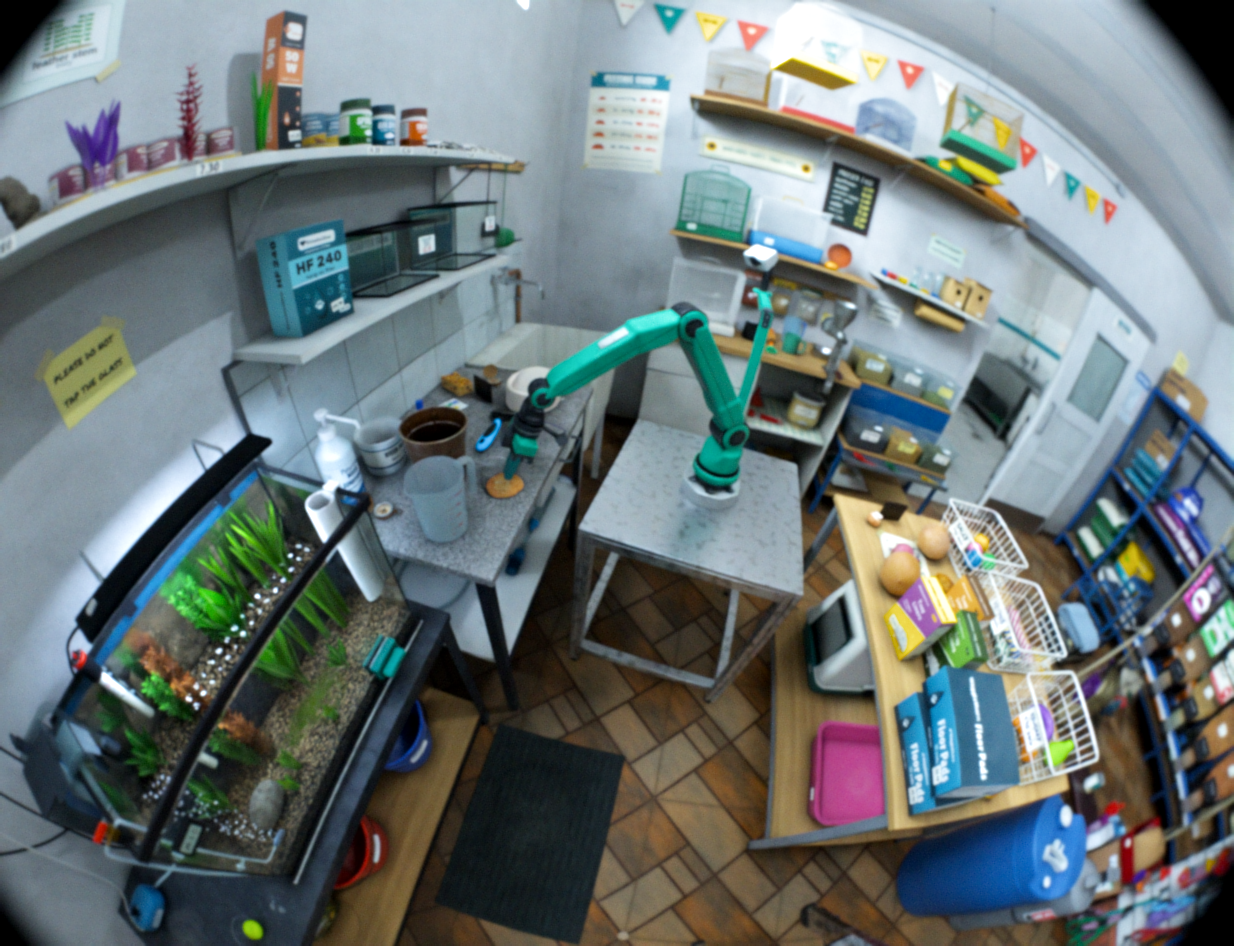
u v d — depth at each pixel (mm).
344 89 479
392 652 652
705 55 1249
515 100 1113
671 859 975
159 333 368
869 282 1679
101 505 315
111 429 319
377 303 705
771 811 982
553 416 1224
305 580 439
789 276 1963
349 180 644
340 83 460
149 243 285
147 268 301
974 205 1274
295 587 421
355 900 644
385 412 1083
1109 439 1674
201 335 455
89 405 269
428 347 1214
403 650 660
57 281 152
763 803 1120
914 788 506
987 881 457
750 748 1286
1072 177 823
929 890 635
